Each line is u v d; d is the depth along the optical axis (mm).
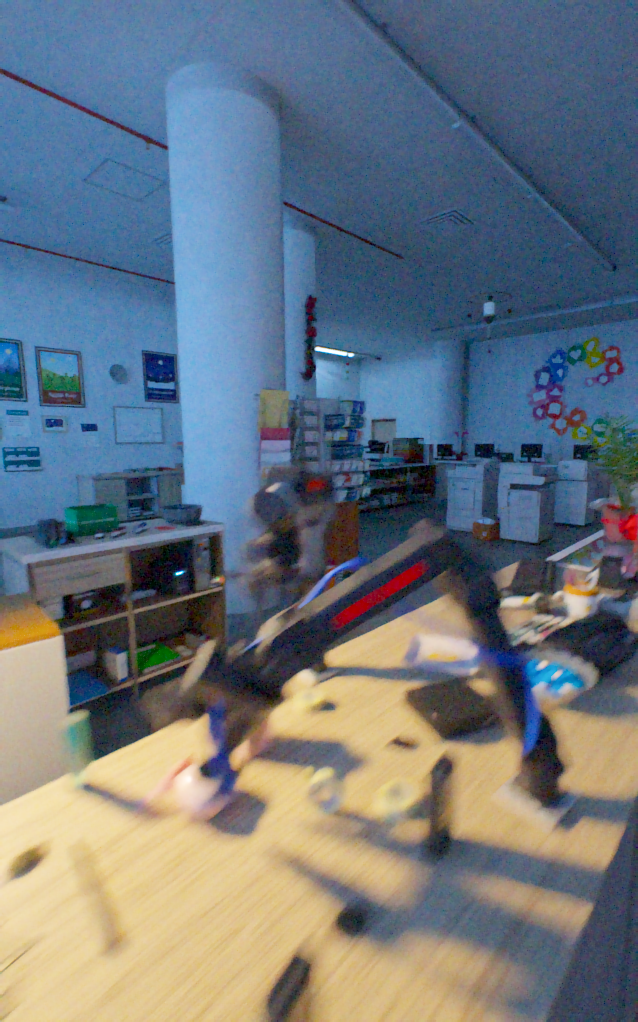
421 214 5857
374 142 4422
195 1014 454
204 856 625
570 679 965
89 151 4546
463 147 4503
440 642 1231
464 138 4368
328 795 731
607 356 11605
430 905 559
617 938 815
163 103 3897
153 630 3242
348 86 3715
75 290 7797
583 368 11989
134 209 5703
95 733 2434
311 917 545
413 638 1237
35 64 3485
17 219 5953
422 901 563
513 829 666
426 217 5938
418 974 487
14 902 564
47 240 6589
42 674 1738
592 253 6614
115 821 682
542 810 688
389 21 3135
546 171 4916
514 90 3764
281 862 616
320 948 512
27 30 3195
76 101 3870
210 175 3581
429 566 603
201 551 2932
